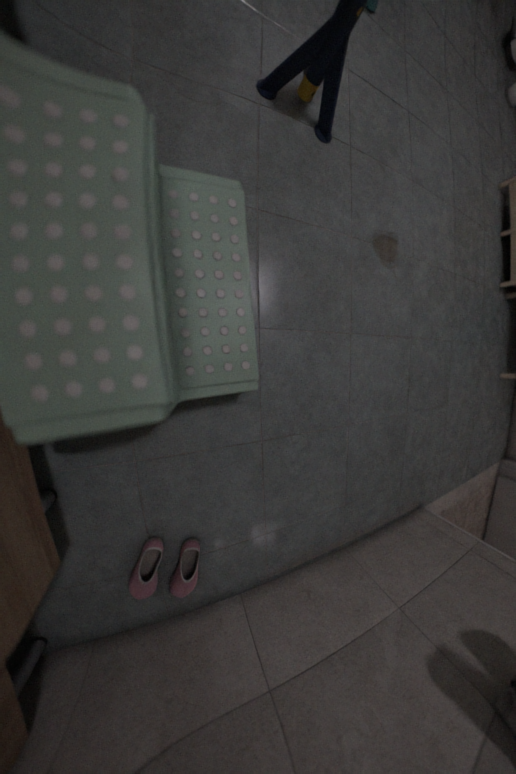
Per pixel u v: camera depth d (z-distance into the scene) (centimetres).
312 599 57.6
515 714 27.4
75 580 40.2
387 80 62.3
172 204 31.6
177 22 35.4
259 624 50.7
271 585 61.9
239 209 36.2
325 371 63.6
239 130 45.3
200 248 34.3
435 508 102.5
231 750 28.1
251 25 41.8
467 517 123.0
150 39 34.0
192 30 36.8
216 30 38.8
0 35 13.9
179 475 48.9
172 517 49.0
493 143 97.6
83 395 20.6
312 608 55.0
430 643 44.3
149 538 46.7
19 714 27.1
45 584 24.2
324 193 57.0
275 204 51.5
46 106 15.4
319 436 65.3
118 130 18.5
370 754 27.9
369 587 60.6
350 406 69.4
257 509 58.8
